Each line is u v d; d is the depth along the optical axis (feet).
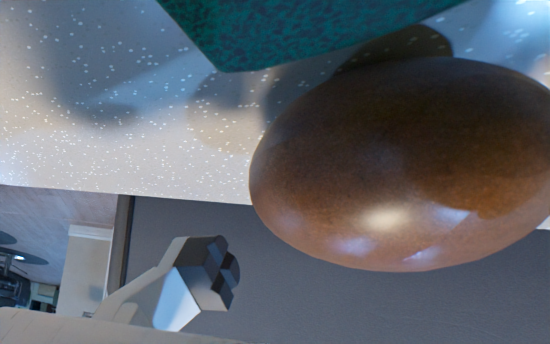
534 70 0.313
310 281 0.863
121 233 1.071
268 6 0.220
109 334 0.275
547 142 0.226
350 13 0.213
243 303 0.905
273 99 0.419
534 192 0.232
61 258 18.035
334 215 0.295
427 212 0.253
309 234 0.325
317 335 0.838
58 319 0.334
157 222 1.034
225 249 0.356
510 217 0.241
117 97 0.482
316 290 0.855
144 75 0.429
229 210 0.970
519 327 0.721
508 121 0.229
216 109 0.459
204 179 0.655
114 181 0.759
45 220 11.336
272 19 0.228
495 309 0.738
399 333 0.786
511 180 0.230
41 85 0.494
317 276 0.860
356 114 0.279
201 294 0.347
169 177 0.680
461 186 0.240
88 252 10.637
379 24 0.216
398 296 0.798
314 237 0.323
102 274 10.262
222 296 0.337
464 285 0.762
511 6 0.269
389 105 0.264
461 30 0.294
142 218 1.057
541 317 0.712
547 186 0.231
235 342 0.212
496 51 0.304
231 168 0.595
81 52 0.416
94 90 0.478
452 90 0.246
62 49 0.419
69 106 0.528
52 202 9.343
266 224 0.395
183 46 0.374
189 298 0.354
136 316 0.317
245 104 0.438
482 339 0.737
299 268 0.876
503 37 0.292
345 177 0.280
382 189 0.264
